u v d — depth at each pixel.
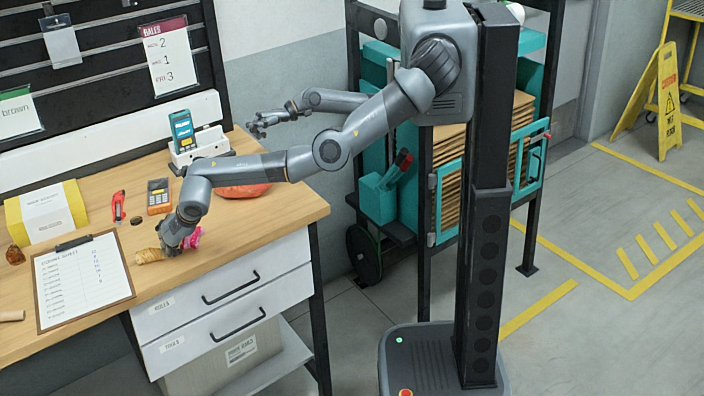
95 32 1.775
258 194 1.761
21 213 1.633
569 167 3.638
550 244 3.024
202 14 1.953
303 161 1.352
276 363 2.156
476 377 1.977
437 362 2.088
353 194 2.545
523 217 3.231
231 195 1.759
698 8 3.691
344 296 2.780
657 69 3.678
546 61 2.368
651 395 2.247
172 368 1.622
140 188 1.864
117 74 1.858
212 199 1.791
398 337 2.196
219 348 1.999
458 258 1.962
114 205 1.766
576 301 2.680
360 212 2.465
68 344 2.148
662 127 3.592
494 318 1.854
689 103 4.290
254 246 1.624
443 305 2.699
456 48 1.375
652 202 3.290
